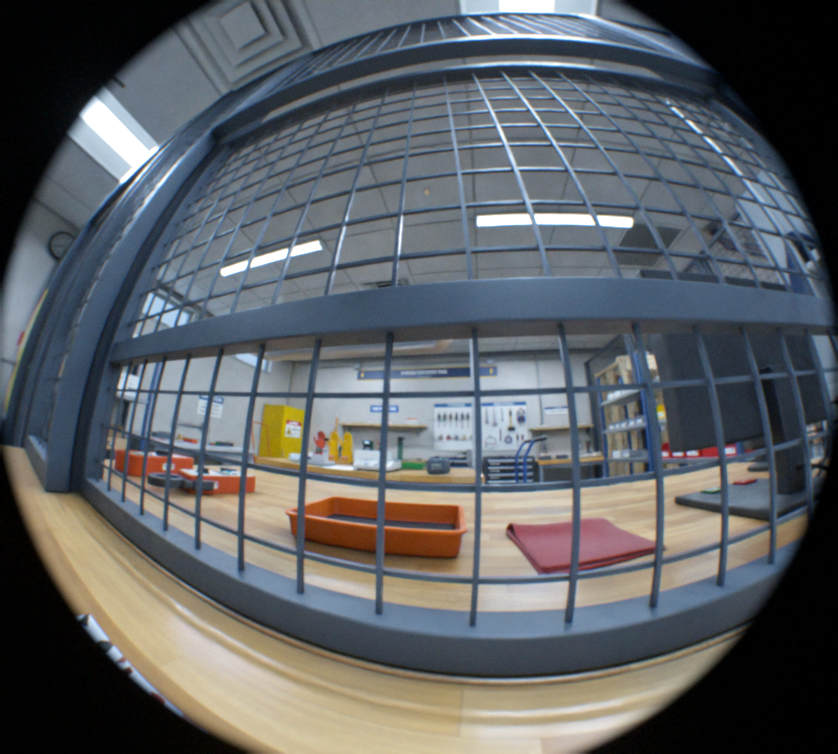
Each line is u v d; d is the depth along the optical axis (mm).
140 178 434
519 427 3789
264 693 57
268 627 105
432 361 4416
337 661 89
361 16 551
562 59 656
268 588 115
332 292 2698
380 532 122
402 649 91
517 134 1084
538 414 3802
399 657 89
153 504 249
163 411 2320
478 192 1502
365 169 1356
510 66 274
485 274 2351
